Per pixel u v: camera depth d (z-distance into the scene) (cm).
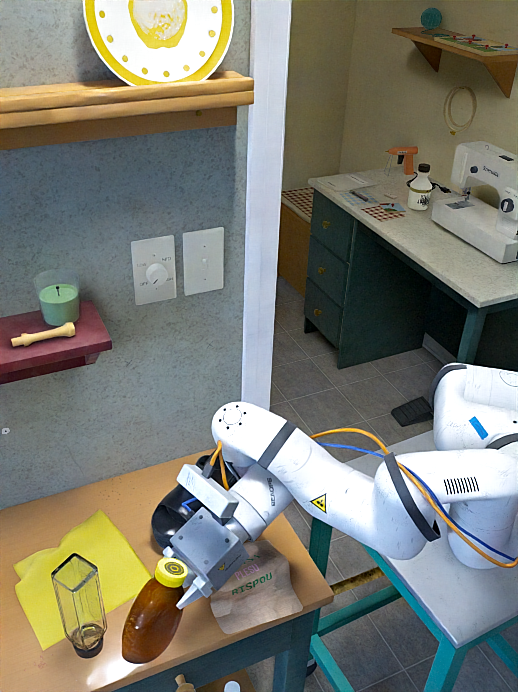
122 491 125.3
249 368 126.7
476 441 101.9
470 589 113.9
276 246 115.0
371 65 300.1
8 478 118.5
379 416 265.9
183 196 104.0
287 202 318.1
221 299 117.6
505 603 111.8
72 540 112.4
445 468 84.5
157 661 98.0
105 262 104.3
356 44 306.9
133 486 126.4
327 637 186.6
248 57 96.6
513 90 229.9
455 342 281.1
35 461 119.0
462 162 224.1
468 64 246.4
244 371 127.4
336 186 265.2
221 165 103.9
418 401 265.9
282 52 97.0
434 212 238.2
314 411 267.2
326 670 157.7
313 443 94.5
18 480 119.7
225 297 117.7
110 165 96.5
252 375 128.0
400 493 82.5
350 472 92.8
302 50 301.2
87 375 114.0
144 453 129.2
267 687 174.3
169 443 130.6
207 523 92.9
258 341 124.7
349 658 181.6
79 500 123.1
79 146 93.2
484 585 114.6
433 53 255.8
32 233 96.9
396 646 184.9
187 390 125.4
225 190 106.6
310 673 176.6
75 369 112.4
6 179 91.3
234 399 131.8
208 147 101.4
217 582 91.0
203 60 90.0
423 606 112.1
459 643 105.7
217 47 90.0
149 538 116.5
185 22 88.0
